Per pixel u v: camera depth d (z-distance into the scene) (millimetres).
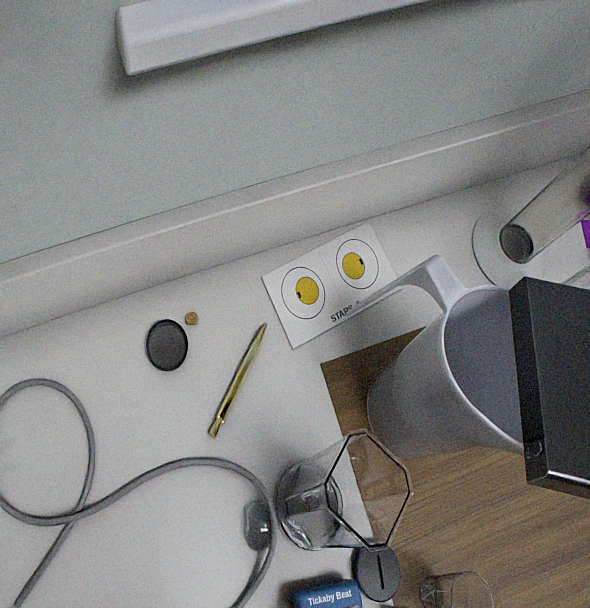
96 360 436
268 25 235
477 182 484
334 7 238
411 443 376
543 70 378
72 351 437
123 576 393
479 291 320
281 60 285
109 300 447
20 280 369
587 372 270
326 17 242
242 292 455
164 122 299
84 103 266
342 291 455
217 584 393
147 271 424
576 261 473
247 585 394
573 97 421
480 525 408
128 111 282
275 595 392
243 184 385
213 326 446
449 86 358
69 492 408
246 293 455
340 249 466
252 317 449
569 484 253
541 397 266
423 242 473
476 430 298
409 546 402
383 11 250
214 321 447
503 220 476
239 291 455
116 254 383
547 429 260
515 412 333
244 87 295
